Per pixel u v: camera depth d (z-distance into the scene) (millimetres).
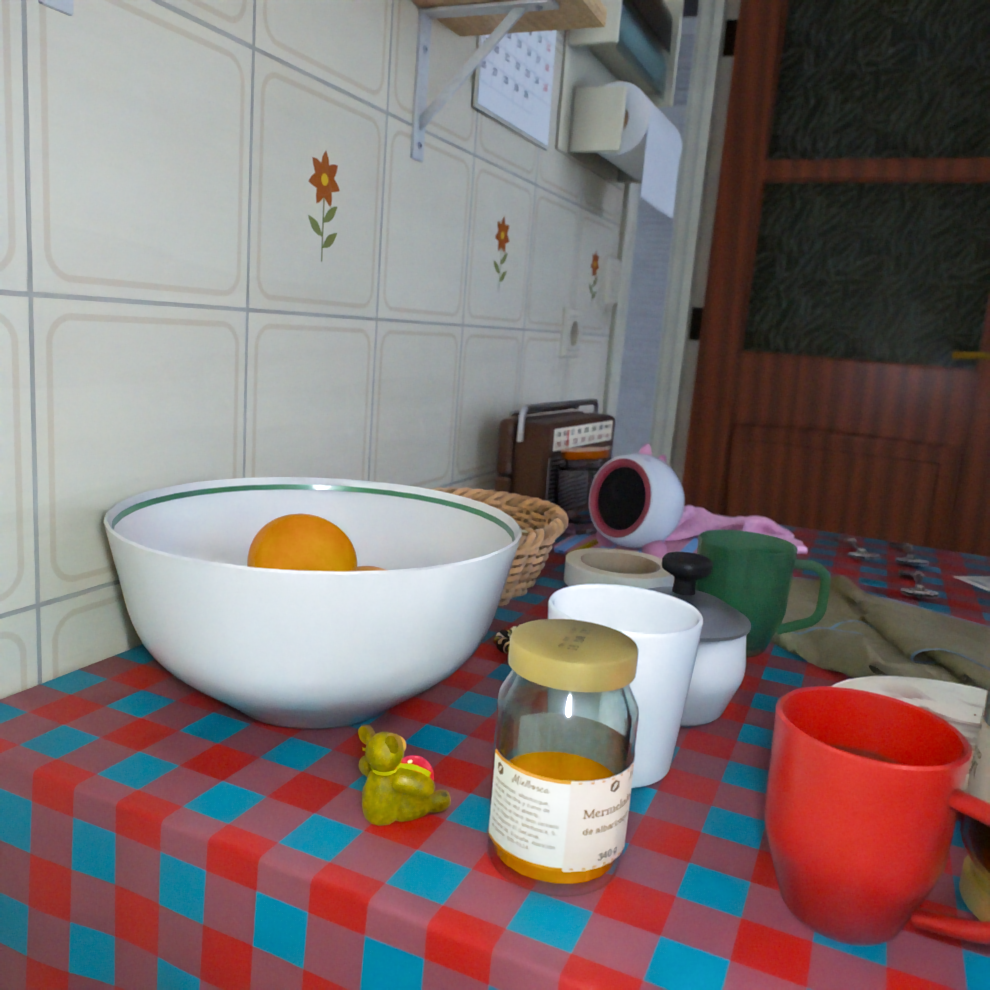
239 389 716
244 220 692
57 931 467
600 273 1533
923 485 2186
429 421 1029
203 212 651
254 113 685
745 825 464
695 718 572
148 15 580
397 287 919
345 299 835
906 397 2172
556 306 1358
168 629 471
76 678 578
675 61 1492
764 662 705
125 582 491
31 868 470
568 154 1293
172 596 458
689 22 3543
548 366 1365
